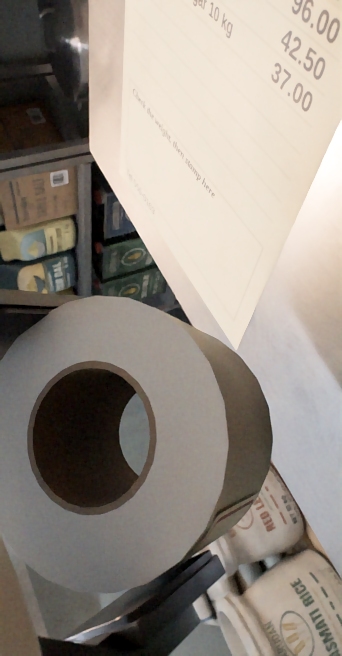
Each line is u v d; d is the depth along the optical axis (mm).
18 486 137
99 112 308
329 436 193
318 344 179
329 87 136
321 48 134
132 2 222
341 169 142
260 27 152
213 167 205
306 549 1859
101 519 124
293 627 1621
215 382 118
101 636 108
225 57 173
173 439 120
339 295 160
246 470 131
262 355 220
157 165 255
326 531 220
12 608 82
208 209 221
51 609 2227
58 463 145
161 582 124
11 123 1542
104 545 123
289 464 231
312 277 170
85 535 126
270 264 190
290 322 191
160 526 118
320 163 148
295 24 139
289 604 1655
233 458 119
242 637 1591
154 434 123
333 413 185
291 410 213
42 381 140
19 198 1500
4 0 1394
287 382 208
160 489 119
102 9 254
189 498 116
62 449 149
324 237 158
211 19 173
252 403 142
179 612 113
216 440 116
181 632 120
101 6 253
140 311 131
